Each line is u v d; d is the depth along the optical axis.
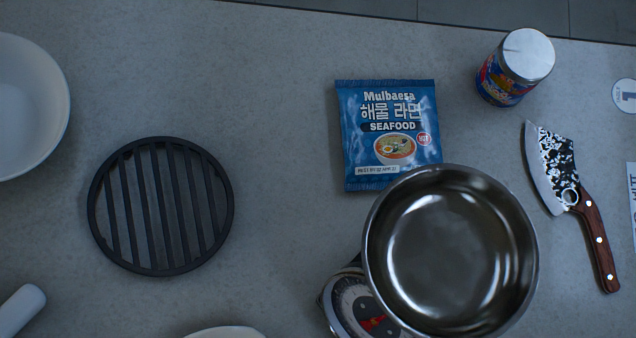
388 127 1.243
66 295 1.135
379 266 0.998
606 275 1.260
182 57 1.255
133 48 1.246
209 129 1.232
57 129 1.143
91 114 1.208
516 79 1.220
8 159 1.159
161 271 1.147
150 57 1.246
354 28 1.317
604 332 1.252
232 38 1.277
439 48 1.333
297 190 1.230
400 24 1.332
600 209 1.305
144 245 1.171
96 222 1.168
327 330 1.183
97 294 1.142
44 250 1.146
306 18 1.307
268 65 1.275
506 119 1.319
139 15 1.261
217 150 1.226
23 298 1.095
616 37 2.291
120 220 1.174
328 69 1.290
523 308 0.978
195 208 1.178
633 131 1.352
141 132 1.213
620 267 1.285
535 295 1.249
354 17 1.322
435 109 1.272
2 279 1.127
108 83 1.225
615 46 1.390
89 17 1.247
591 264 1.278
